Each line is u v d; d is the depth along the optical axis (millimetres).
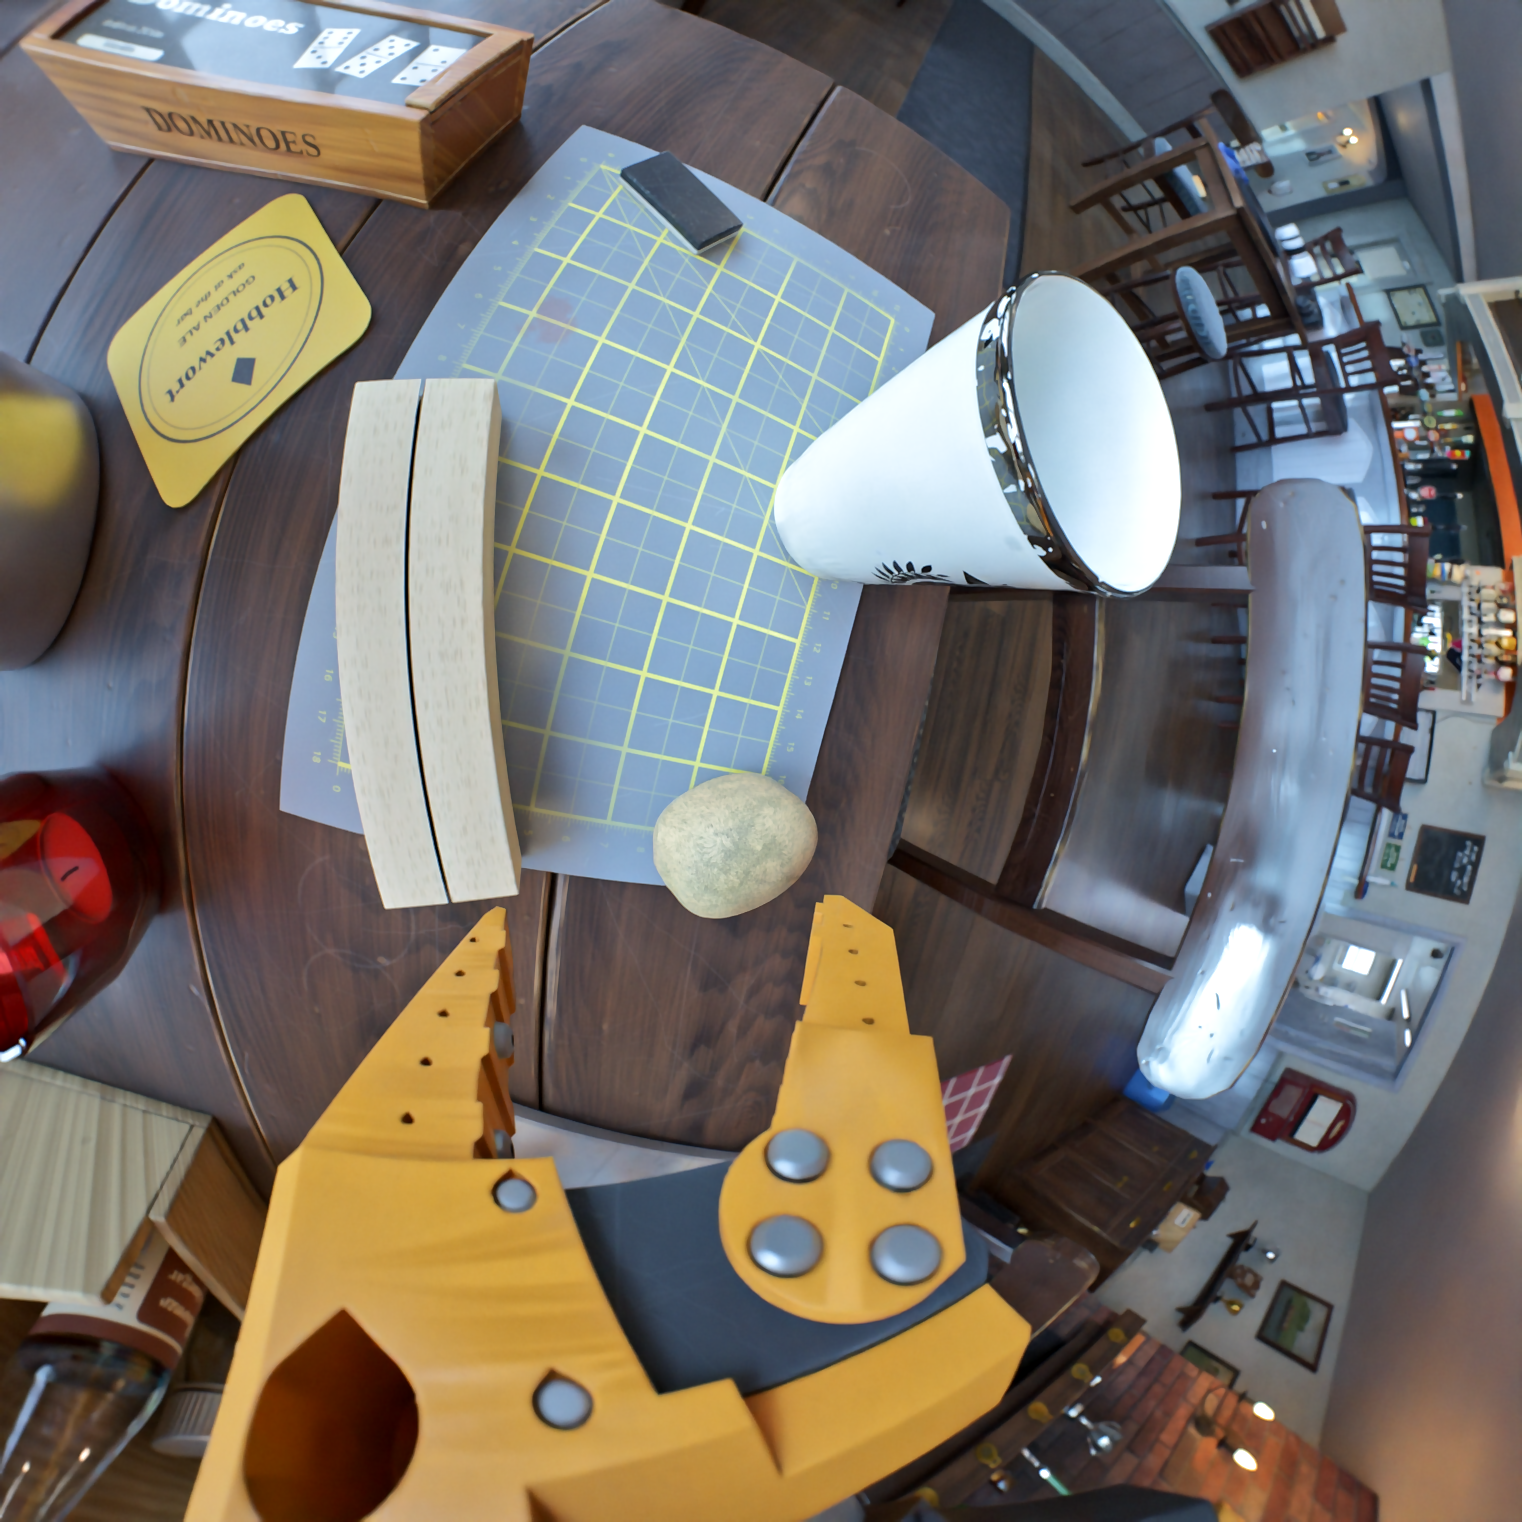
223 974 77
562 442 135
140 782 63
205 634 80
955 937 1368
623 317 137
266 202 55
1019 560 94
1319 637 294
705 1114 180
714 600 166
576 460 138
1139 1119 2281
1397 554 1579
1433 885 1792
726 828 131
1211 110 893
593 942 154
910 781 571
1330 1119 1667
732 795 141
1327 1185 1352
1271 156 2682
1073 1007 1882
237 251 55
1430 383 1932
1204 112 920
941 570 119
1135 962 355
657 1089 168
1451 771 1874
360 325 93
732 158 147
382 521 92
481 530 106
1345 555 268
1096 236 1577
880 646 205
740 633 171
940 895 1311
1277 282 978
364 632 93
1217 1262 1120
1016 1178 1884
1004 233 230
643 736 157
